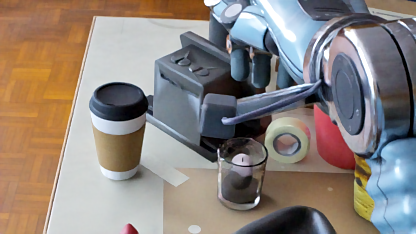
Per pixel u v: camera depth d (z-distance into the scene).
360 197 0.911
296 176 0.982
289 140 1.039
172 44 1.211
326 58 0.433
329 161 1.000
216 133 0.423
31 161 2.218
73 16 2.862
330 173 0.990
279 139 1.039
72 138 1.021
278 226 0.708
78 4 2.935
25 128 2.333
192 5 2.963
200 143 0.996
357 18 0.454
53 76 2.551
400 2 1.146
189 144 1.011
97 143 0.930
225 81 0.968
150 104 1.041
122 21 1.260
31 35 2.748
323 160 1.010
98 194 0.942
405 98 0.368
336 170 0.996
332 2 0.520
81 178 0.962
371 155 0.391
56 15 2.864
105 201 0.933
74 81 2.533
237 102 0.433
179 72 0.963
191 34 1.017
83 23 2.824
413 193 0.372
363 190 0.902
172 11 2.919
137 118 0.900
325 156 1.001
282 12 0.515
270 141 0.985
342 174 0.990
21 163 2.210
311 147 1.030
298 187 0.967
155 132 1.038
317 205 0.943
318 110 0.965
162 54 1.187
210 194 0.949
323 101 0.463
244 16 0.548
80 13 2.881
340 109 0.409
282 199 0.949
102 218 0.911
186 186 0.958
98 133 0.914
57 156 2.240
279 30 0.508
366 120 0.380
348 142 0.413
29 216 2.049
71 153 0.998
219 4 0.586
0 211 2.058
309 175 0.985
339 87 0.403
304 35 0.484
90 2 2.950
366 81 0.370
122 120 0.890
